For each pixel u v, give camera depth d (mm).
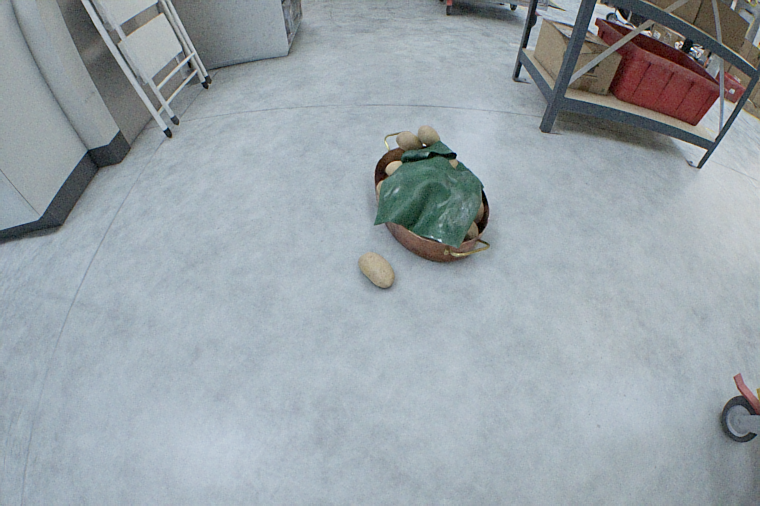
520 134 1082
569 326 720
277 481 570
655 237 863
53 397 623
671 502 521
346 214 877
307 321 726
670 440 585
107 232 875
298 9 1659
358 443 606
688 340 698
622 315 733
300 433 613
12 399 608
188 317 731
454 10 1935
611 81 937
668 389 640
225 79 1347
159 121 1026
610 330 714
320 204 897
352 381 663
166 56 987
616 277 787
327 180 945
